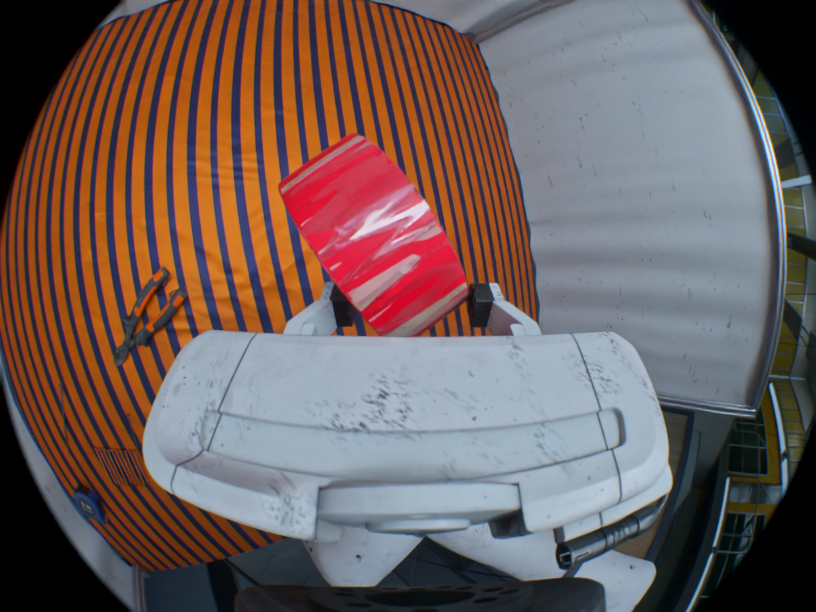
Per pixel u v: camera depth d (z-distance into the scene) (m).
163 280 0.303
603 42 0.404
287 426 0.076
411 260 0.116
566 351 0.098
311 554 0.310
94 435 0.206
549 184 0.768
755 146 0.180
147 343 0.295
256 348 0.096
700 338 0.476
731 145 0.253
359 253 0.110
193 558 0.283
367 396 0.084
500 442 0.075
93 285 0.231
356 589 0.056
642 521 0.051
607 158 0.587
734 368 0.373
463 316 0.706
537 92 0.656
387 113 0.539
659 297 0.573
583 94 0.552
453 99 0.654
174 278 0.333
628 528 0.051
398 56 0.538
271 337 0.101
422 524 0.056
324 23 0.408
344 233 0.108
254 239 0.412
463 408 0.082
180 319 0.342
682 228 0.472
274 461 0.067
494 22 0.605
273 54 0.364
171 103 0.269
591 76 0.499
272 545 1.014
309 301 0.479
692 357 0.500
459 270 0.128
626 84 0.432
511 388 0.087
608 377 0.088
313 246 0.108
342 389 0.086
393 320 0.127
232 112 0.350
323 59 0.431
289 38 0.373
